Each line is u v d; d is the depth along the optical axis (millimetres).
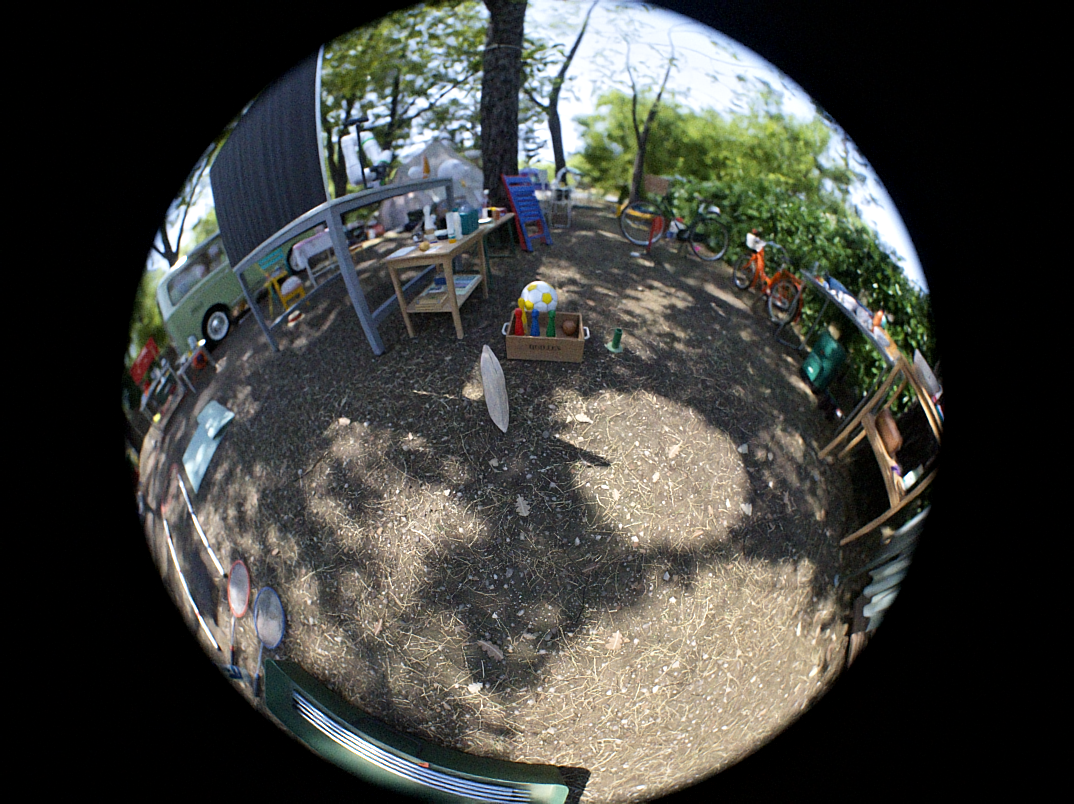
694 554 610
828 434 856
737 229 2532
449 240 1006
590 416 986
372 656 377
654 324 1470
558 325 1308
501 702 339
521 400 1040
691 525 677
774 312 2008
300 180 446
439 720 265
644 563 616
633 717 266
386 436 911
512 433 935
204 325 1421
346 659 340
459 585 578
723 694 233
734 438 888
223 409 920
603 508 743
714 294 1993
